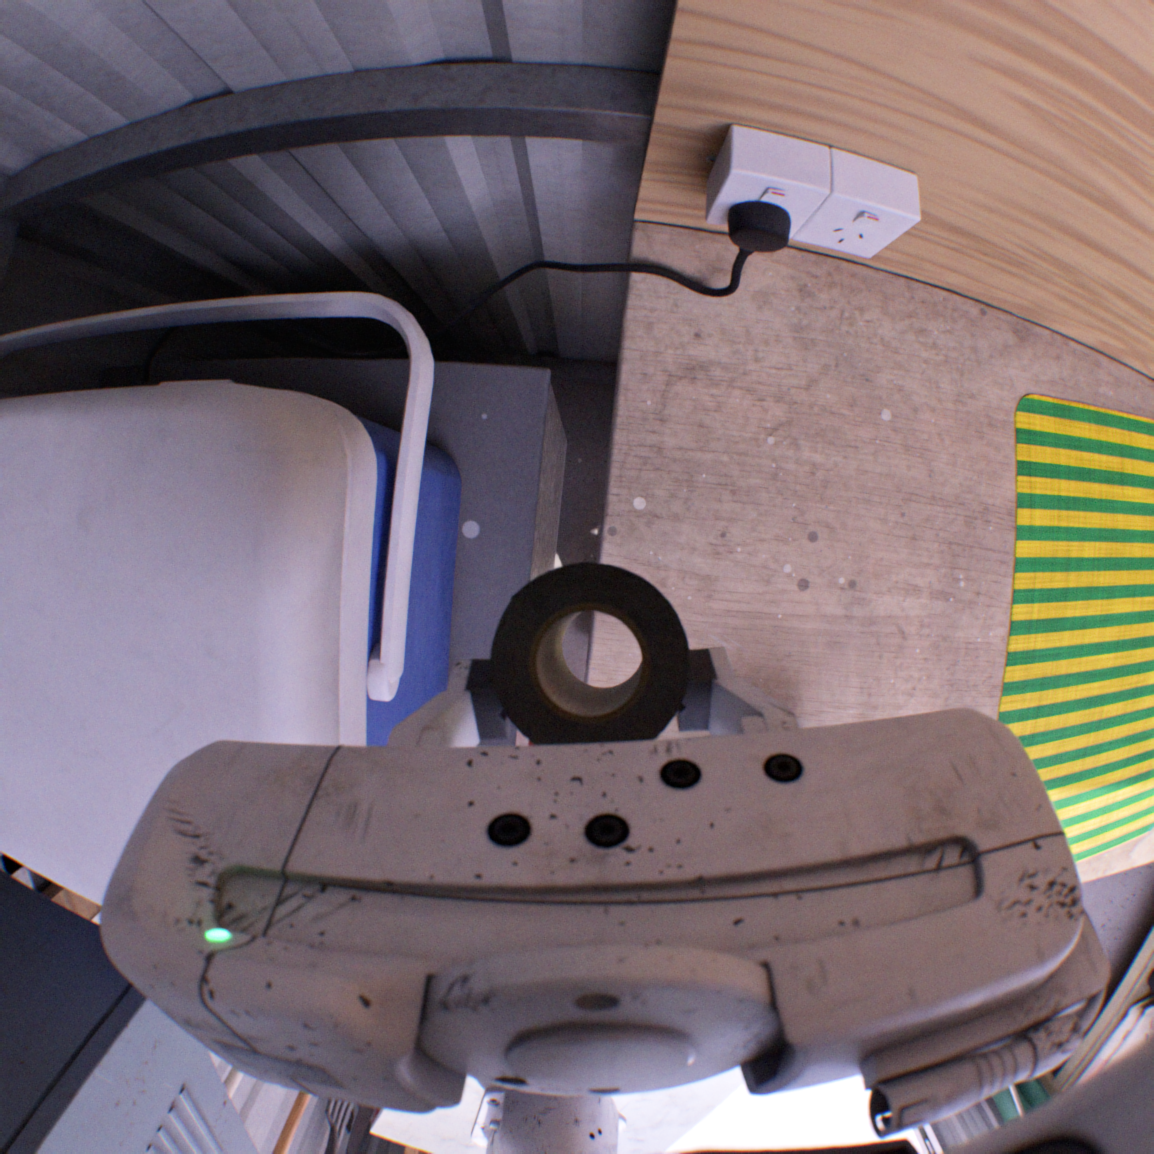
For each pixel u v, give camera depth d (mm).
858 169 279
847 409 462
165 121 296
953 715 129
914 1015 71
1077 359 448
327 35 253
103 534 196
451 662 551
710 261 447
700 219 423
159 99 279
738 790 118
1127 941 1596
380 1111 609
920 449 465
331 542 233
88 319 286
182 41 229
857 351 455
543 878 103
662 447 468
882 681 493
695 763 125
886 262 426
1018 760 112
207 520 195
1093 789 510
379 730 324
